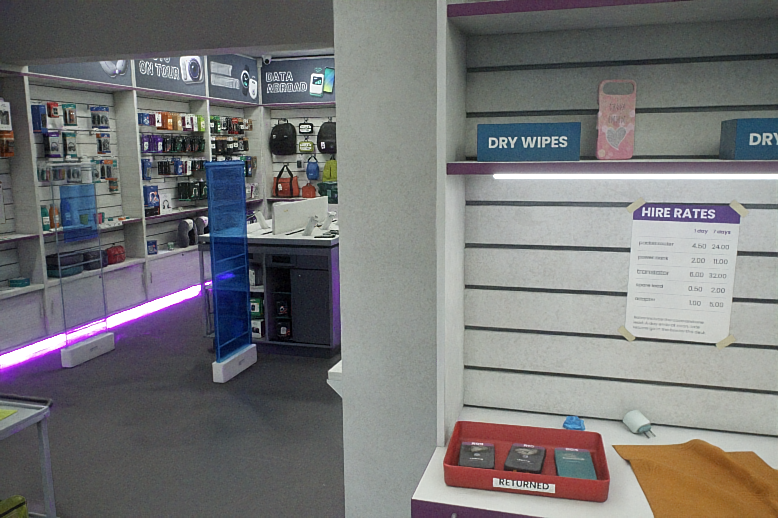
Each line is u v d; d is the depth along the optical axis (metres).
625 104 1.335
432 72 1.511
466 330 1.564
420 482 1.239
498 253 1.512
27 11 4.454
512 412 1.563
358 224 1.622
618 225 1.428
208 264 7.353
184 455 3.317
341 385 1.821
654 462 1.276
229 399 4.060
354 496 1.748
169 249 6.684
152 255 6.386
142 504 2.859
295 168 8.581
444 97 1.265
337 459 3.256
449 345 1.393
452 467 1.208
